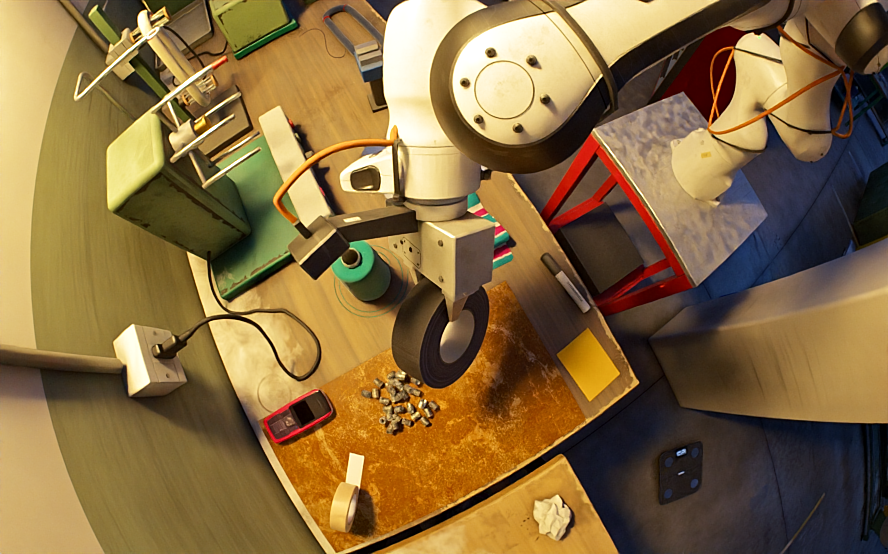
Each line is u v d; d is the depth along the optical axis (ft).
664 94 4.733
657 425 4.583
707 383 3.734
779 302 2.458
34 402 0.583
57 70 0.980
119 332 1.215
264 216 2.124
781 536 3.828
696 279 2.068
